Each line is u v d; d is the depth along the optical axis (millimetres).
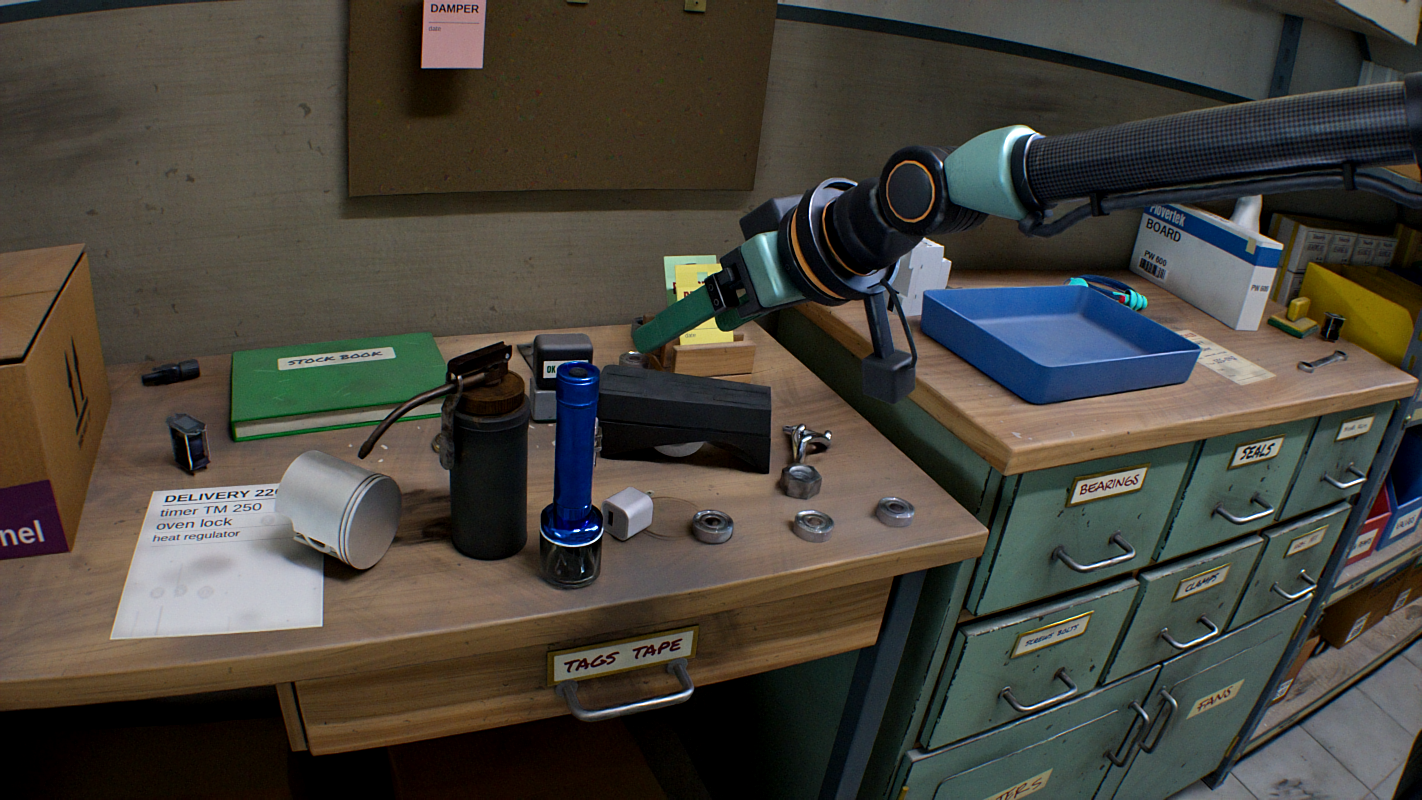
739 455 792
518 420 594
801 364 1009
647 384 768
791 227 496
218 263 840
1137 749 1242
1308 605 1362
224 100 771
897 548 706
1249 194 317
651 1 886
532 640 595
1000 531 822
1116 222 1331
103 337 816
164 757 882
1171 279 1282
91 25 678
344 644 536
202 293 846
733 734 1396
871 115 1071
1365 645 1813
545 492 720
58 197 734
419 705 608
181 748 900
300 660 527
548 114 901
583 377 554
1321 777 1581
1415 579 1909
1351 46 1401
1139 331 1006
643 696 694
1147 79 1225
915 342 945
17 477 517
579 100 907
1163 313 1181
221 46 745
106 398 733
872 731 869
